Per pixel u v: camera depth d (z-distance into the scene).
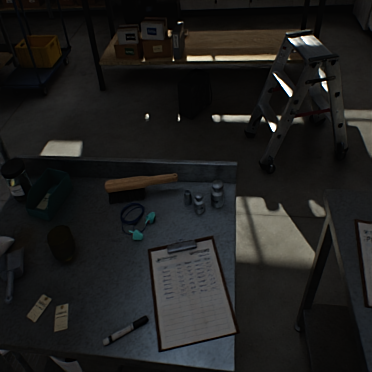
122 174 1.355
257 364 1.740
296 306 1.931
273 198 2.495
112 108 3.490
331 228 1.210
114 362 0.921
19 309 1.016
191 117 3.228
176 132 3.130
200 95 3.218
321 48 2.333
